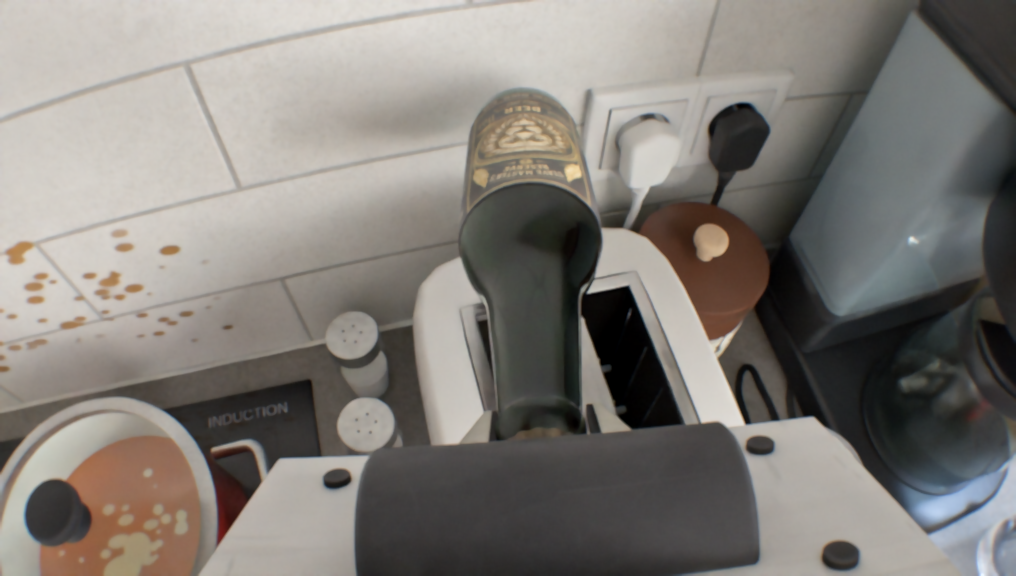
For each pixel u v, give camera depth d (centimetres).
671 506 9.1
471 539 9.2
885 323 48.3
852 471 10.8
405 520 9.4
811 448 11.9
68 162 31.6
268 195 38.7
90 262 38.8
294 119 34.3
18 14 23.3
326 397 52.1
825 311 44.9
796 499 10.3
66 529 30.8
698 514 9.0
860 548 8.7
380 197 41.7
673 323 34.3
